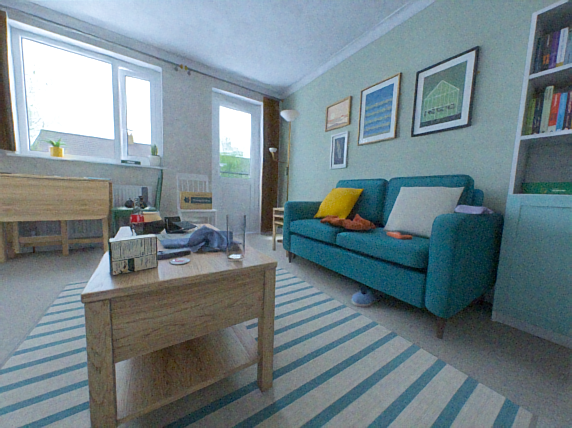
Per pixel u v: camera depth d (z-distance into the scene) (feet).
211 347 2.627
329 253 5.510
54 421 2.098
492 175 4.919
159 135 9.473
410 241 4.143
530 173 4.373
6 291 4.589
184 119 9.587
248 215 12.377
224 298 2.137
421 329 3.854
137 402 1.914
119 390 2.021
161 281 1.777
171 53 8.855
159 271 1.970
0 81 6.417
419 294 3.714
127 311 1.691
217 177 11.123
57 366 2.735
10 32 6.897
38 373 2.622
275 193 12.183
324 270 6.708
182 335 1.945
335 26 7.123
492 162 4.914
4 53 6.371
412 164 6.376
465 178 4.687
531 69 3.832
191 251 2.654
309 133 10.278
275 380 2.663
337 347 3.292
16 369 2.666
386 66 6.982
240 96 10.965
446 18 5.588
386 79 6.887
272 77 10.398
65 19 7.201
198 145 10.020
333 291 5.249
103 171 8.214
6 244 6.397
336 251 5.307
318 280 5.894
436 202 4.518
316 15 6.720
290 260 7.329
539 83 3.898
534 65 3.859
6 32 6.438
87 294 1.519
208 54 8.854
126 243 1.863
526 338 3.721
